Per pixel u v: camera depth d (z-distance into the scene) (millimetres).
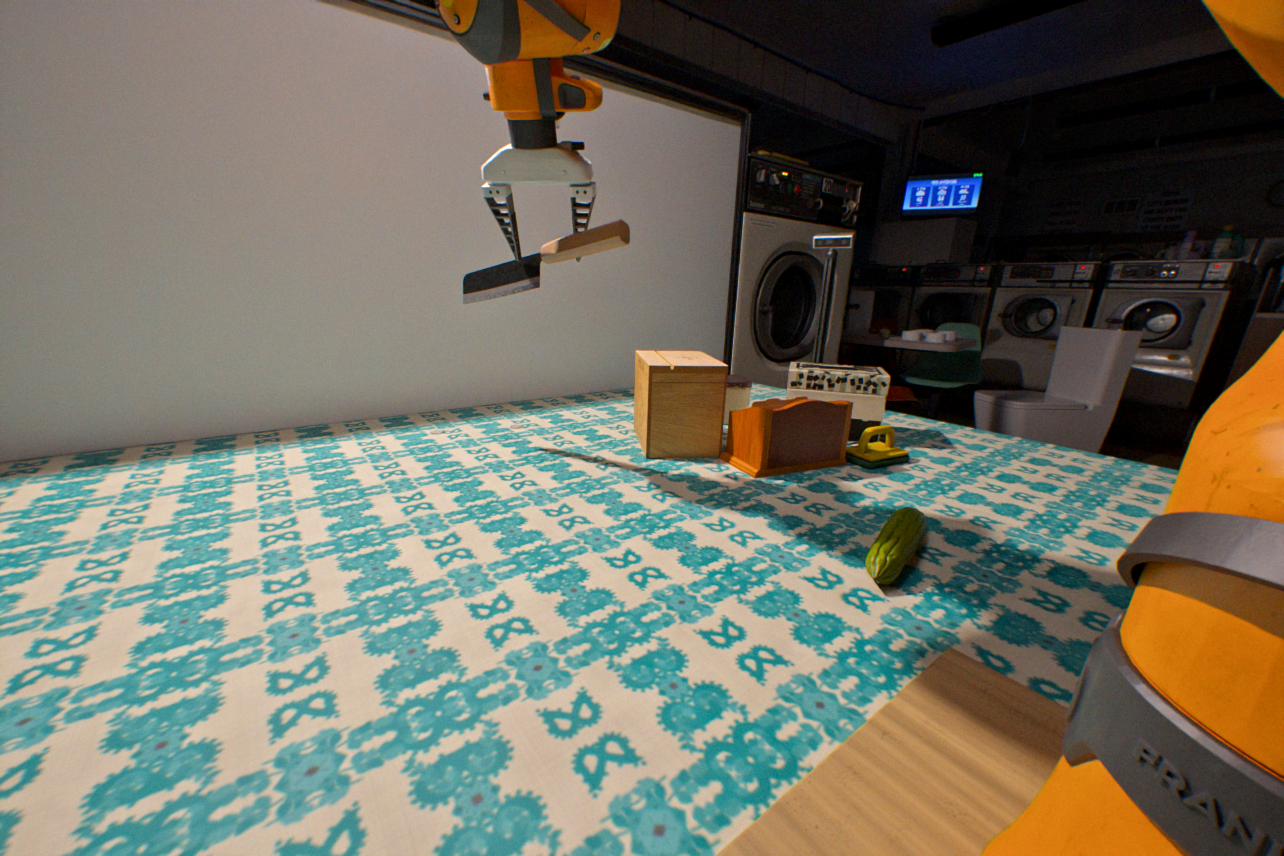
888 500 675
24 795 266
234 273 829
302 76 817
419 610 424
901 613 436
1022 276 4270
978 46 4163
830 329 2475
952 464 826
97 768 281
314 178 859
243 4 757
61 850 241
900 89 5076
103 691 333
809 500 669
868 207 7280
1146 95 5068
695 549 535
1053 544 566
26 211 685
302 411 936
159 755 290
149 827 252
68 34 668
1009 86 4835
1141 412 3737
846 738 313
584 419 1047
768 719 325
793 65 4464
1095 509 663
